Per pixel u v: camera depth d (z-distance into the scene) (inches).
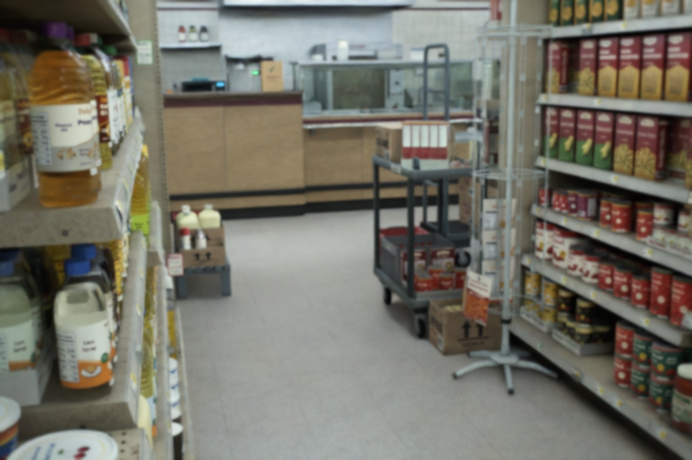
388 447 112.51
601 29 123.16
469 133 211.03
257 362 145.72
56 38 43.56
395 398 129.00
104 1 40.91
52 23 39.78
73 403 42.76
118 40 84.22
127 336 53.33
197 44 366.08
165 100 266.59
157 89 155.21
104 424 42.83
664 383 107.24
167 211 160.27
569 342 133.13
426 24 403.31
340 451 111.58
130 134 86.01
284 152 279.33
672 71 108.47
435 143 155.14
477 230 164.98
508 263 134.24
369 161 291.20
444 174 149.71
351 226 267.43
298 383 135.76
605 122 125.58
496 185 152.77
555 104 146.90
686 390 101.22
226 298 186.44
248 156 276.68
